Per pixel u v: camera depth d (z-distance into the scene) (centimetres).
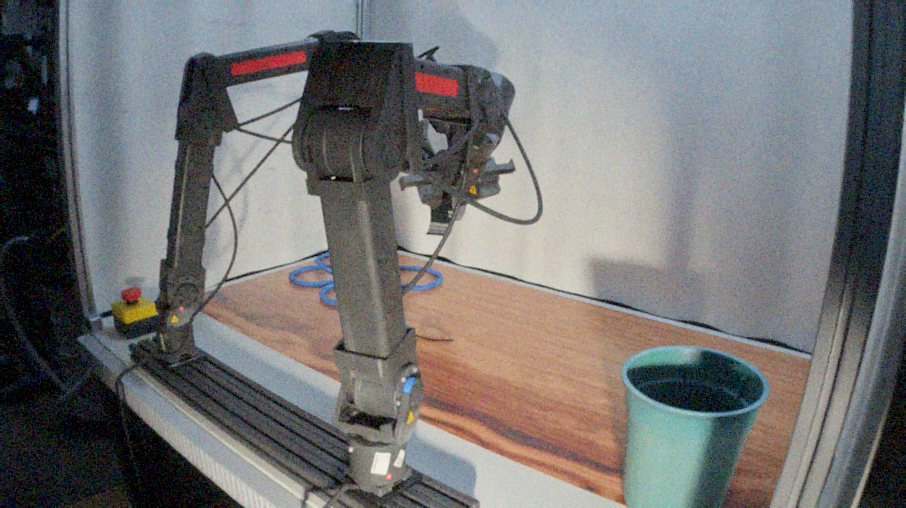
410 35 150.8
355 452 64.9
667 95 113.8
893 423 105.9
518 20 131.7
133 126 115.9
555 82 128.8
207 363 94.5
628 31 117.2
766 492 68.1
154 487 171.3
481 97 74.2
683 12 108.0
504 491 71.7
